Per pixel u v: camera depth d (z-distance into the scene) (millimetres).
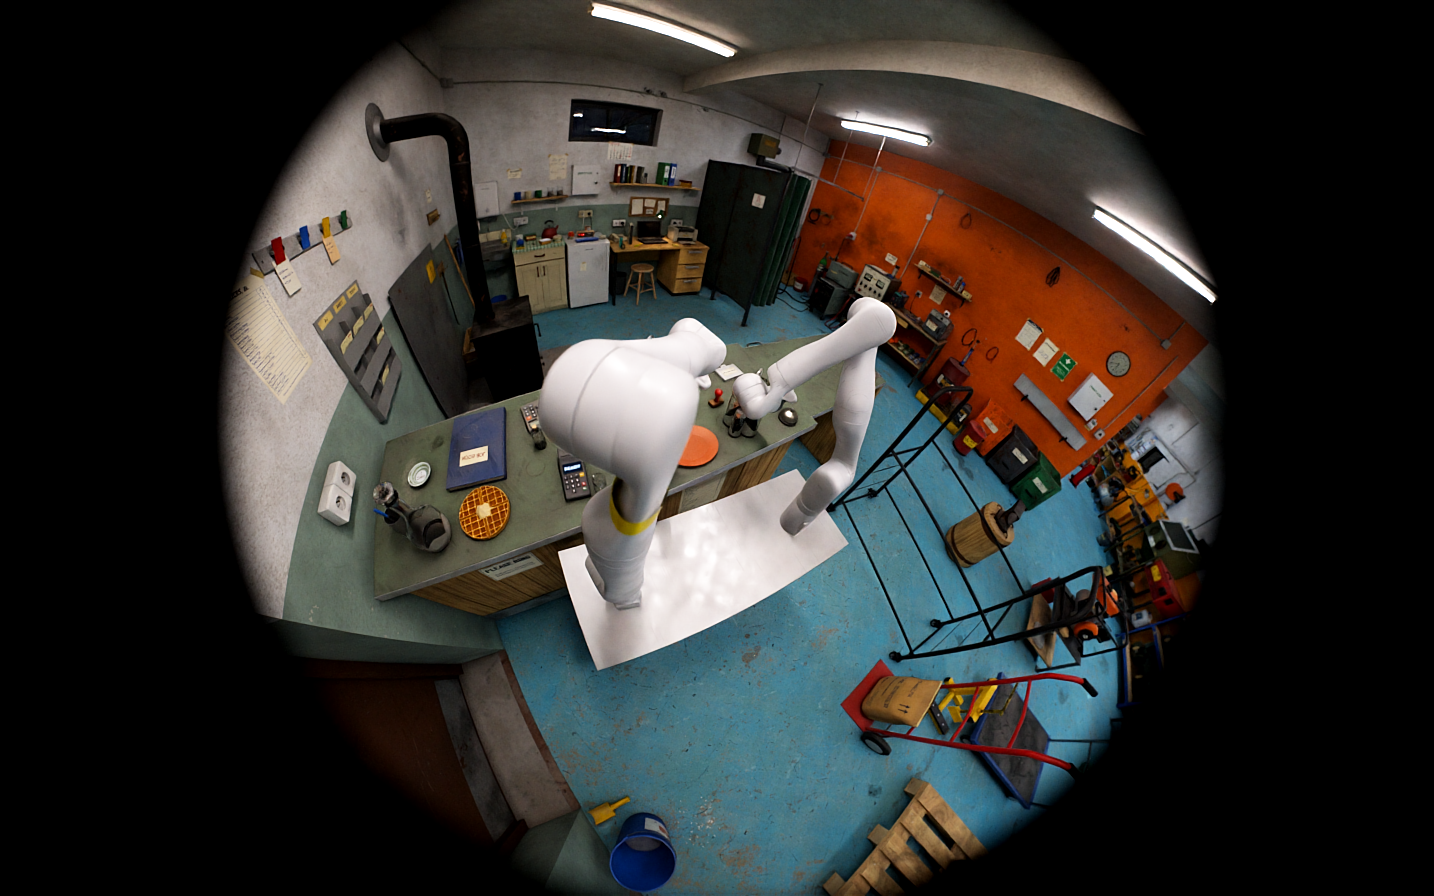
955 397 3527
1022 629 1438
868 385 598
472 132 1400
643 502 215
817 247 4707
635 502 217
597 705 939
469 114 1256
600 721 885
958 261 2861
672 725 951
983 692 895
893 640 1414
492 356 1597
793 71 1218
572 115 1916
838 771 821
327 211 320
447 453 739
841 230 4178
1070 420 2116
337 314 445
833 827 581
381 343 701
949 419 1505
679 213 3495
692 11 814
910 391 3629
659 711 992
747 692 1138
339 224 386
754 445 1087
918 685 944
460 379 1787
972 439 2753
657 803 640
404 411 884
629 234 2980
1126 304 1250
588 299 3197
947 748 848
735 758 866
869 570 1769
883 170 3103
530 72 1272
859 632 1447
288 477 231
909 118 1569
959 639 1410
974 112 954
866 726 1006
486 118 1382
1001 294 2531
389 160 594
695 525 881
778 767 842
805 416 1261
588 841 398
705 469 970
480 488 694
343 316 476
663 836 454
